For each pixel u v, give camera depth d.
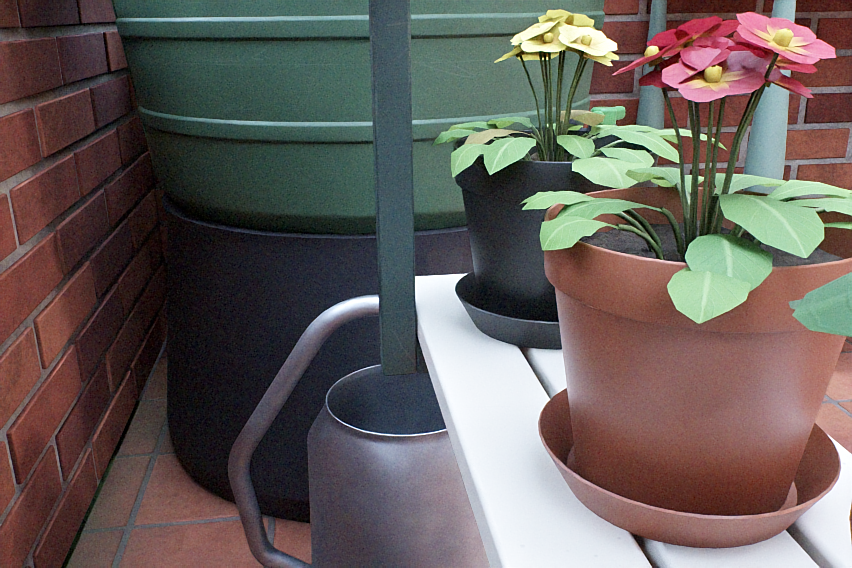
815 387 0.241
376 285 0.775
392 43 0.404
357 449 0.610
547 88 0.410
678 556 0.250
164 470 0.948
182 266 0.870
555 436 0.302
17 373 0.691
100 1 1.029
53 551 0.754
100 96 1.001
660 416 0.242
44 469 0.743
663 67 0.252
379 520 0.607
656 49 0.249
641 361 0.237
